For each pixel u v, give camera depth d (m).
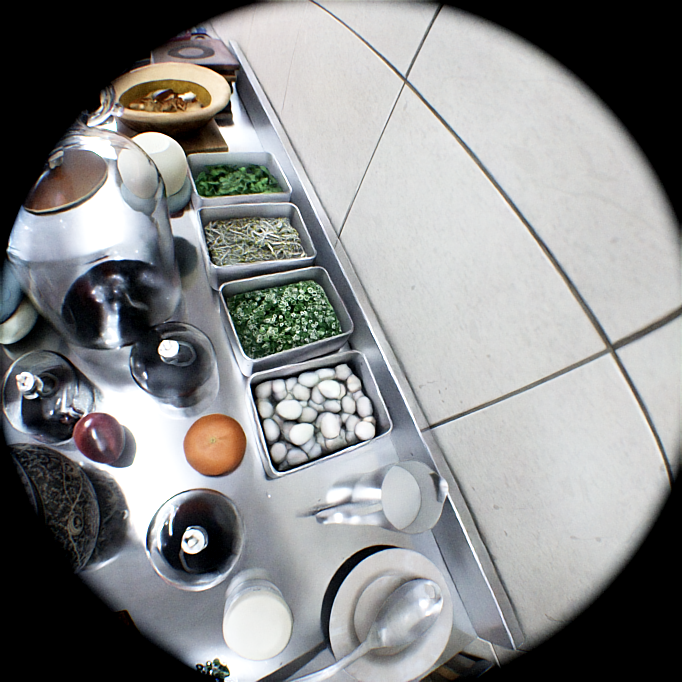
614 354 0.185
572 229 0.190
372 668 0.274
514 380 0.258
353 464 0.383
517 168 0.211
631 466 0.183
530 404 0.248
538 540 0.263
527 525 0.272
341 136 0.395
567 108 0.167
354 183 0.396
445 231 0.287
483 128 0.224
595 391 0.199
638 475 0.179
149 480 0.304
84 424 0.267
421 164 0.291
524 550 0.280
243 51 0.657
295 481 0.353
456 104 0.238
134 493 0.294
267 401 0.354
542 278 0.217
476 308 0.277
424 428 0.358
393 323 0.393
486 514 0.319
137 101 0.479
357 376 0.419
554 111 0.175
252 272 0.413
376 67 0.304
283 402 0.333
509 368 0.260
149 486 0.301
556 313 0.214
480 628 0.322
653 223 0.146
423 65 0.253
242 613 0.233
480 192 0.244
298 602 0.298
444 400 0.342
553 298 0.213
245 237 0.442
